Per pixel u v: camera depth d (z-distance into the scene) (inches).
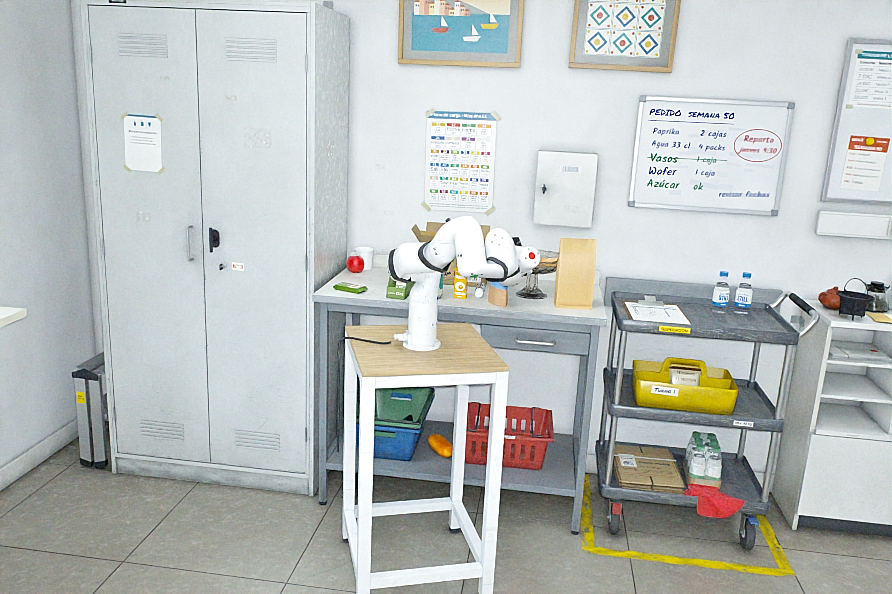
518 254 98.35
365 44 125.30
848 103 116.99
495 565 108.92
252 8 107.19
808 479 118.84
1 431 121.83
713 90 119.65
